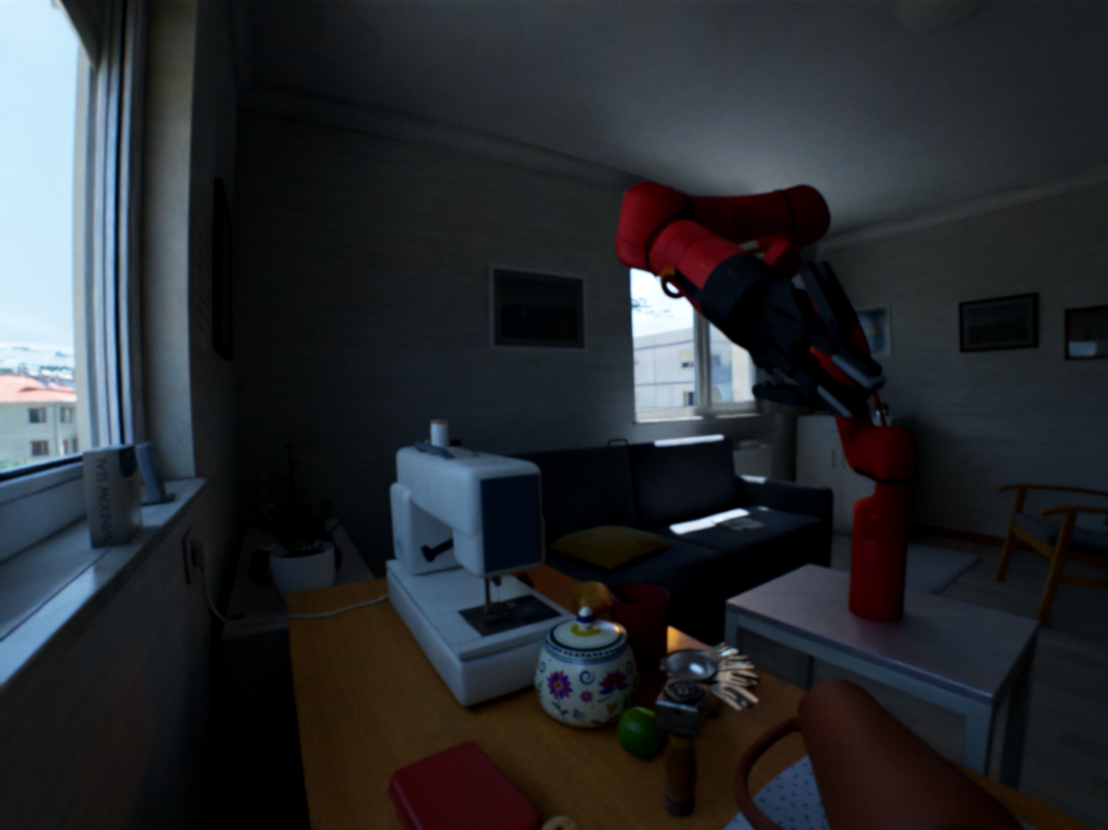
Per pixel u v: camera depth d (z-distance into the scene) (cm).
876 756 31.4
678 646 71.1
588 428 290.9
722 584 213.5
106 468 42.7
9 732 23.5
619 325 301.5
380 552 226.5
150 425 86.2
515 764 46.7
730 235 60.1
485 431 255.4
